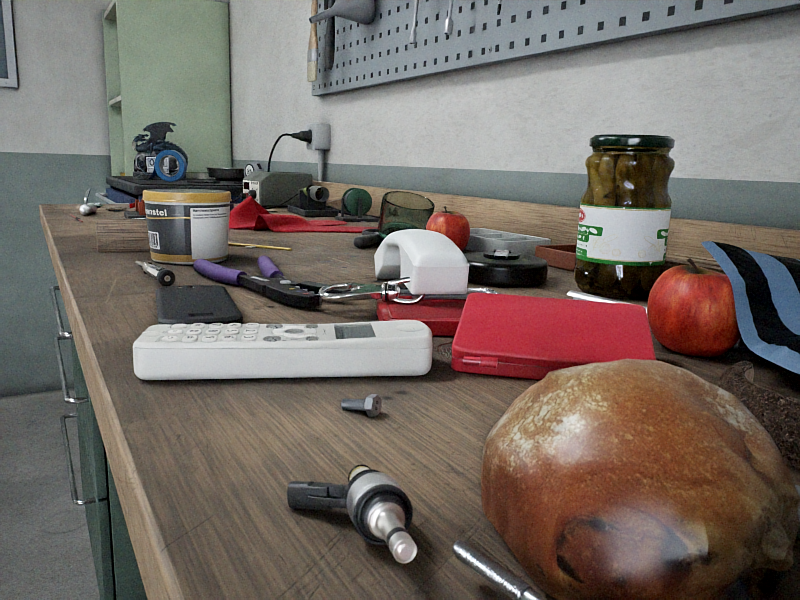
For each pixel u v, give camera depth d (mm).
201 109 2479
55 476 2089
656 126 854
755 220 748
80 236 1000
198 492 250
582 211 661
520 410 223
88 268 726
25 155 2616
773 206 728
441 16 1214
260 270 721
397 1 1347
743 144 753
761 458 194
